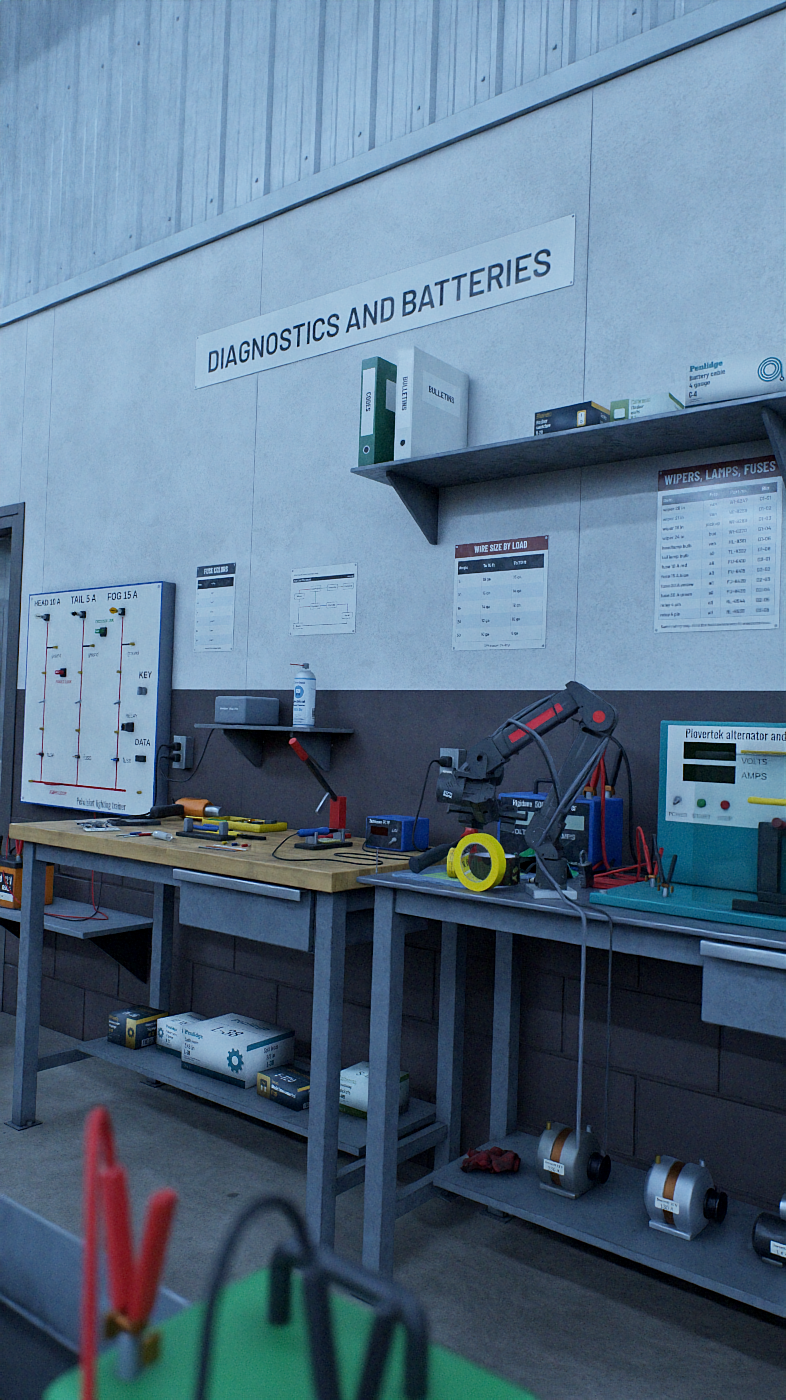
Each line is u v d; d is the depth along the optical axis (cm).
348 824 305.3
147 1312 42.6
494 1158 232.3
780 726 198.2
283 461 329.0
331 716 311.4
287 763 322.3
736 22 238.4
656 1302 218.7
